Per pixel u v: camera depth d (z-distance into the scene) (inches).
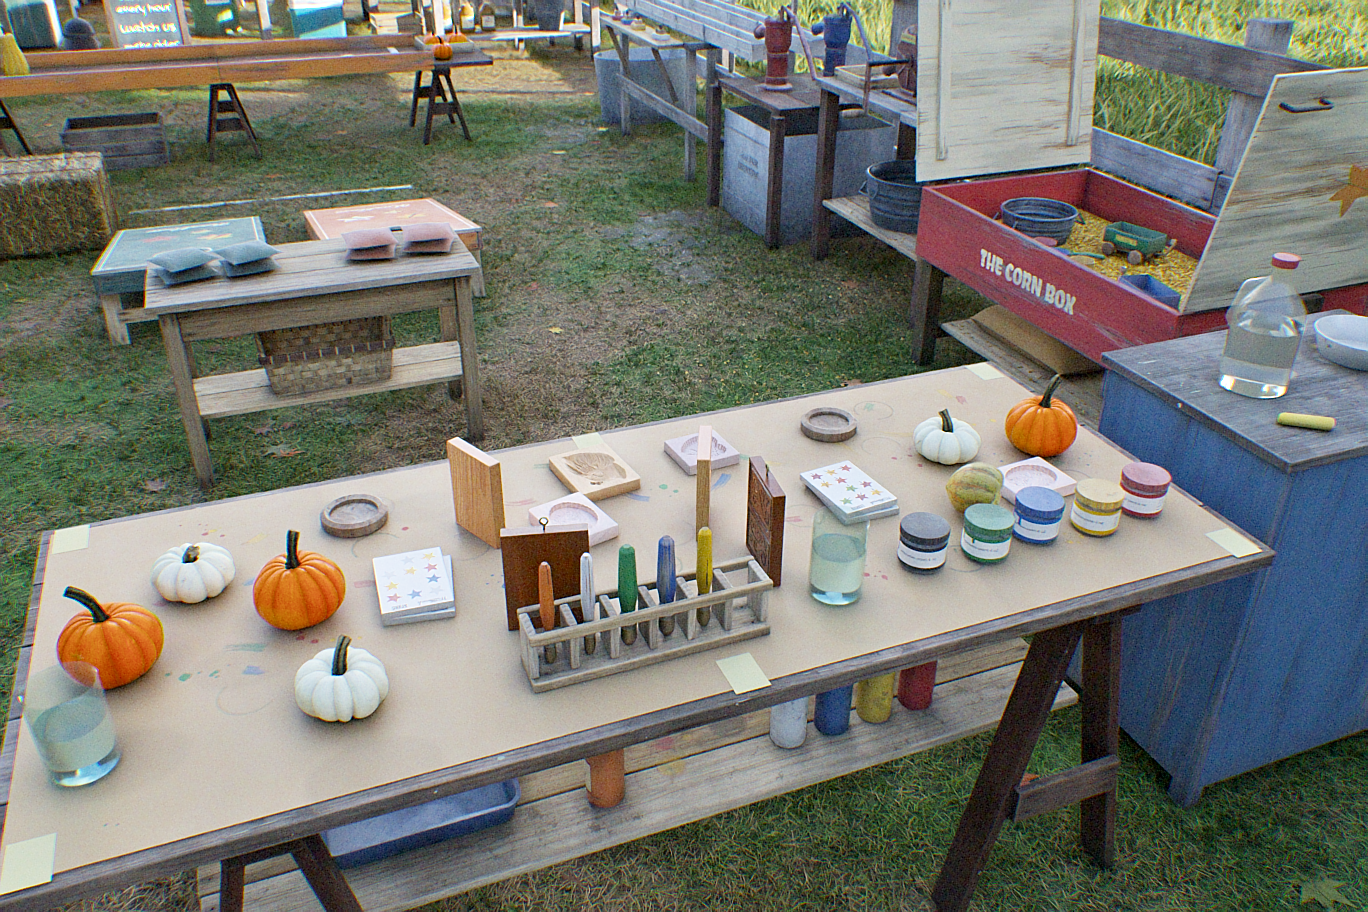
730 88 207.81
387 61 249.65
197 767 52.91
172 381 153.13
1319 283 116.41
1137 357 86.46
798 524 71.45
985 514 67.75
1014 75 150.82
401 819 70.07
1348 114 102.36
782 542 64.16
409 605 62.29
